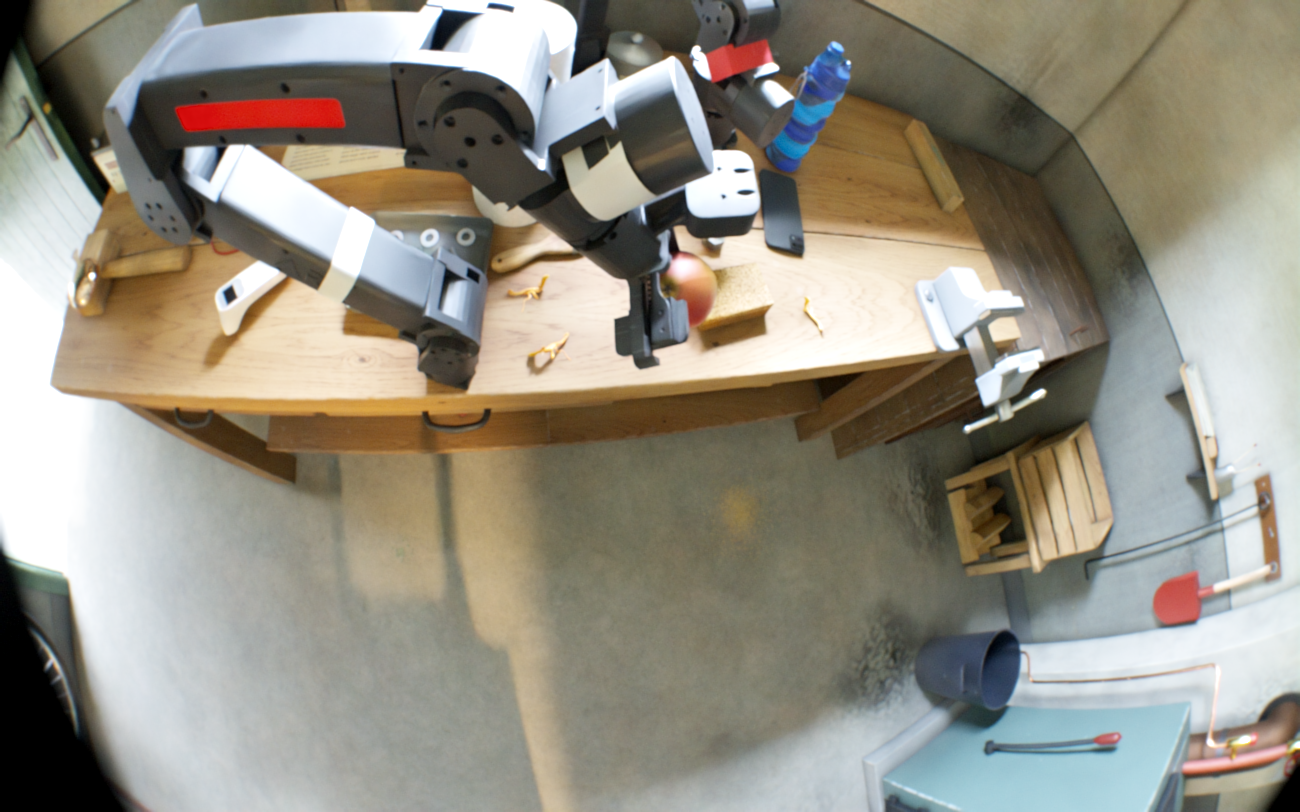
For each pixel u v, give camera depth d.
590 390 0.474
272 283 0.359
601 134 0.195
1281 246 0.435
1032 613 1.314
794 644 1.182
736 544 1.287
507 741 0.812
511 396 0.443
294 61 0.119
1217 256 0.689
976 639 1.060
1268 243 0.485
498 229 0.520
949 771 0.810
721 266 0.606
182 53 0.090
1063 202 1.302
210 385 0.294
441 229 0.488
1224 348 0.669
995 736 0.858
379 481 1.012
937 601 1.383
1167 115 0.805
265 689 0.563
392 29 0.147
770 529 1.342
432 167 0.185
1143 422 0.973
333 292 0.251
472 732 0.791
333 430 0.871
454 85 0.149
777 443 1.489
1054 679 0.962
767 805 0.893
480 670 0.887
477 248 0.495
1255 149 0.486
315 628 0.739
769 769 0.959
